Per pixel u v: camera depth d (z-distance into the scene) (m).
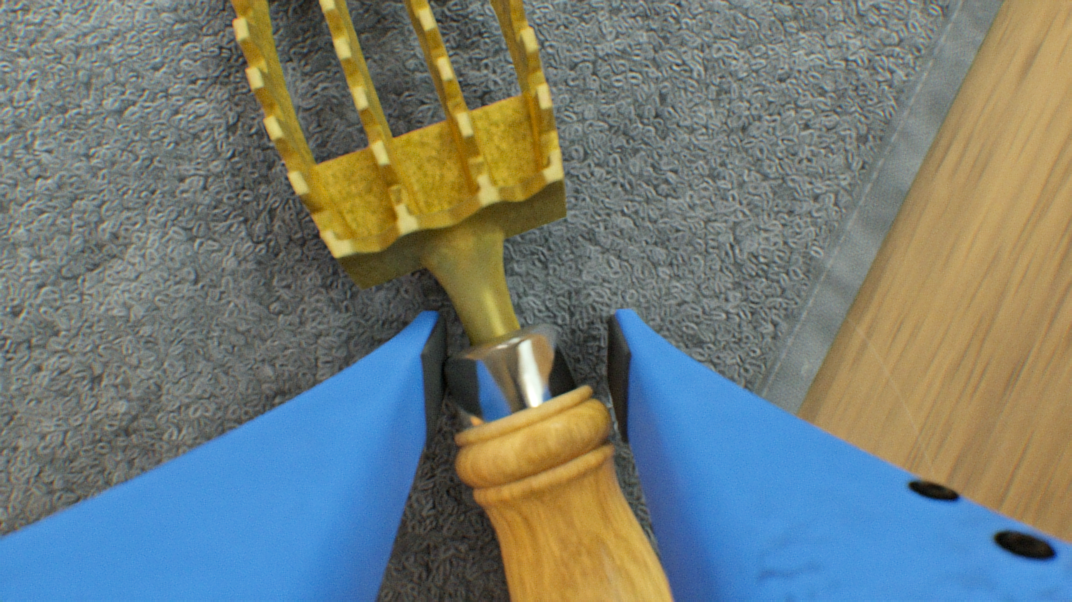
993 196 0.140
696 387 0.087
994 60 0.142
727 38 0.138
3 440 0.133
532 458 0.105
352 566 0.064
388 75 0.137
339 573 0.060
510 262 0.135
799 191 0.136
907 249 0.139
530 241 0.135
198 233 0.135
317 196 0.109
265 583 0.051
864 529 0.056
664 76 0.137
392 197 0.112
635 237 0.135
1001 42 0.142
